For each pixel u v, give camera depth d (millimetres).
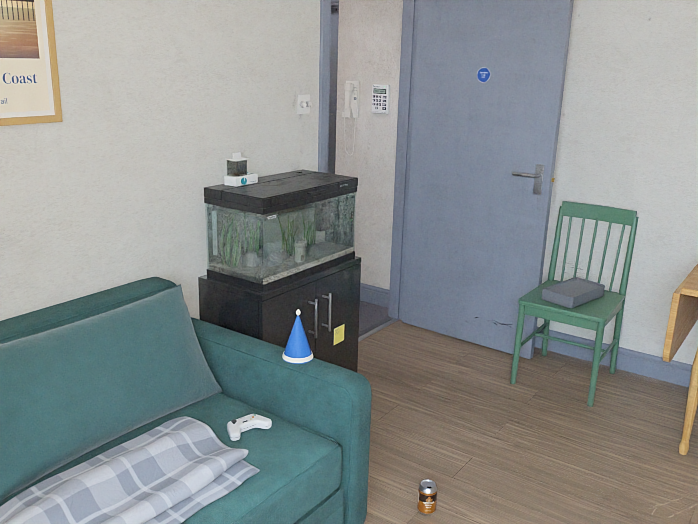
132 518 1684
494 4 3508
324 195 2815
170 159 2573
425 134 3910
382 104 4224
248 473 1935
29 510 1652
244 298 2643
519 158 3602
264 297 2601
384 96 4203
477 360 3805
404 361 3767
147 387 2132
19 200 2123
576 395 3442
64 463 1932
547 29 3374
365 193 4475
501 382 3556
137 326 2161
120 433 2073
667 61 3301
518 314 3444
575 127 3616
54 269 2266
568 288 3442
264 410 2400
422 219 4043
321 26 3121
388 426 3105
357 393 2186
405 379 3559
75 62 2188
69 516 1672
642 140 3442
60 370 1933
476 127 3712
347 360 3171
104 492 1749
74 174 2260
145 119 2447
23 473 1834
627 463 2873
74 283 2337
